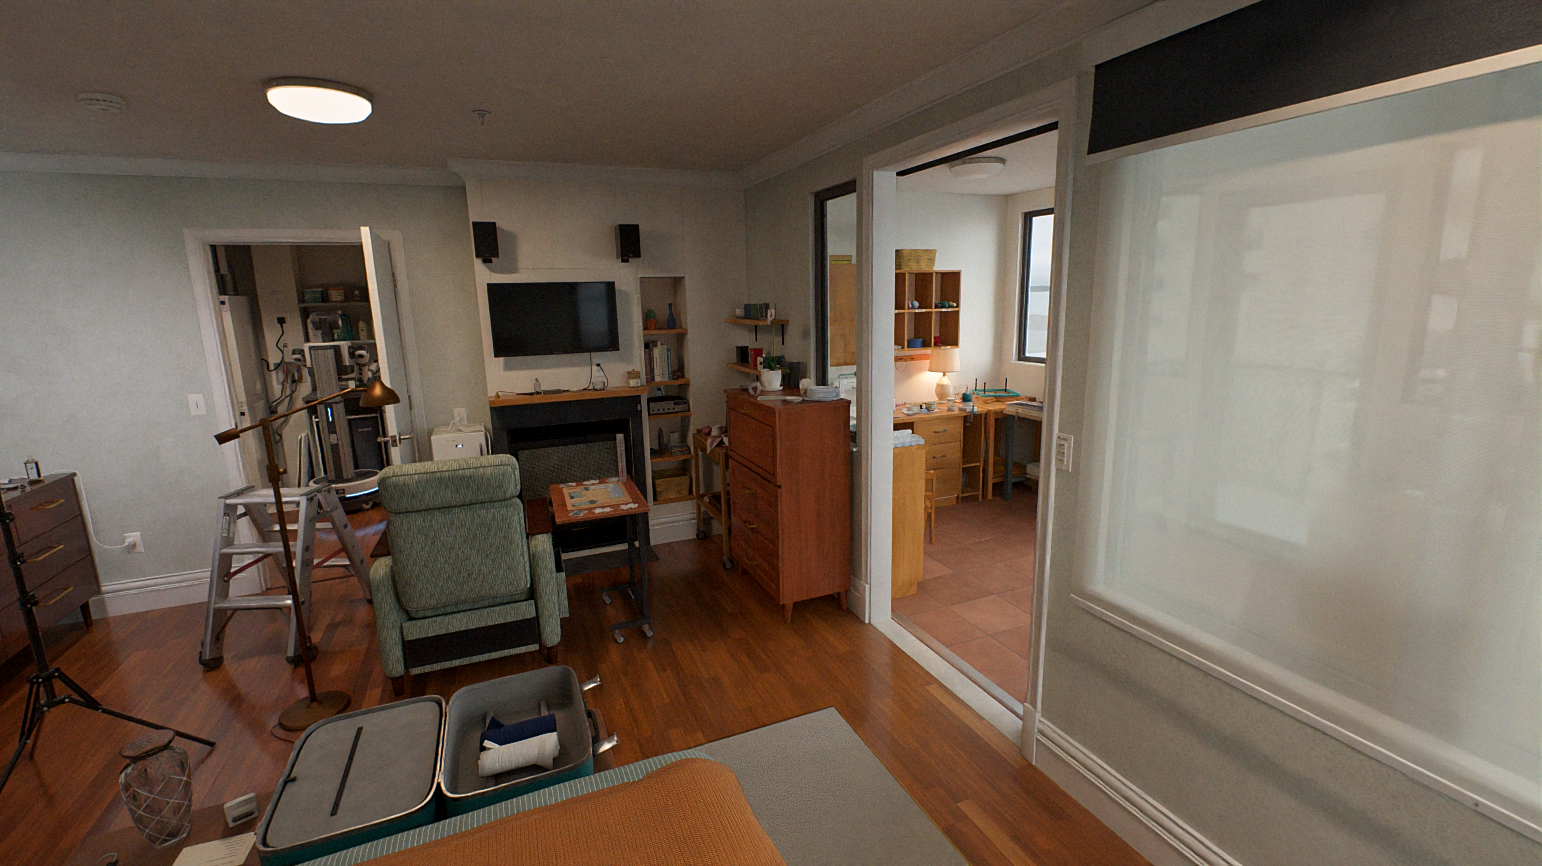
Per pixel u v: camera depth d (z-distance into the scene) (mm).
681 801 1338
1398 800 1350
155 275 3458
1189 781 1785
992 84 2206
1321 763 1478
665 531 4496
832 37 2031
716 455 3944
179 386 3575
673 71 2301
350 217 3754
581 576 3994
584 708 1771
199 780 2332
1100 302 1900
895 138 2741
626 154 3600
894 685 2805
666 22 1890
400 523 2577
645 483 4388
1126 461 1811
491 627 2874
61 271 3310
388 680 2933
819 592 3384
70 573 3240
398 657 2759
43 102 2437
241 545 3167
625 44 2045
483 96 2523
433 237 3935
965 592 3653
